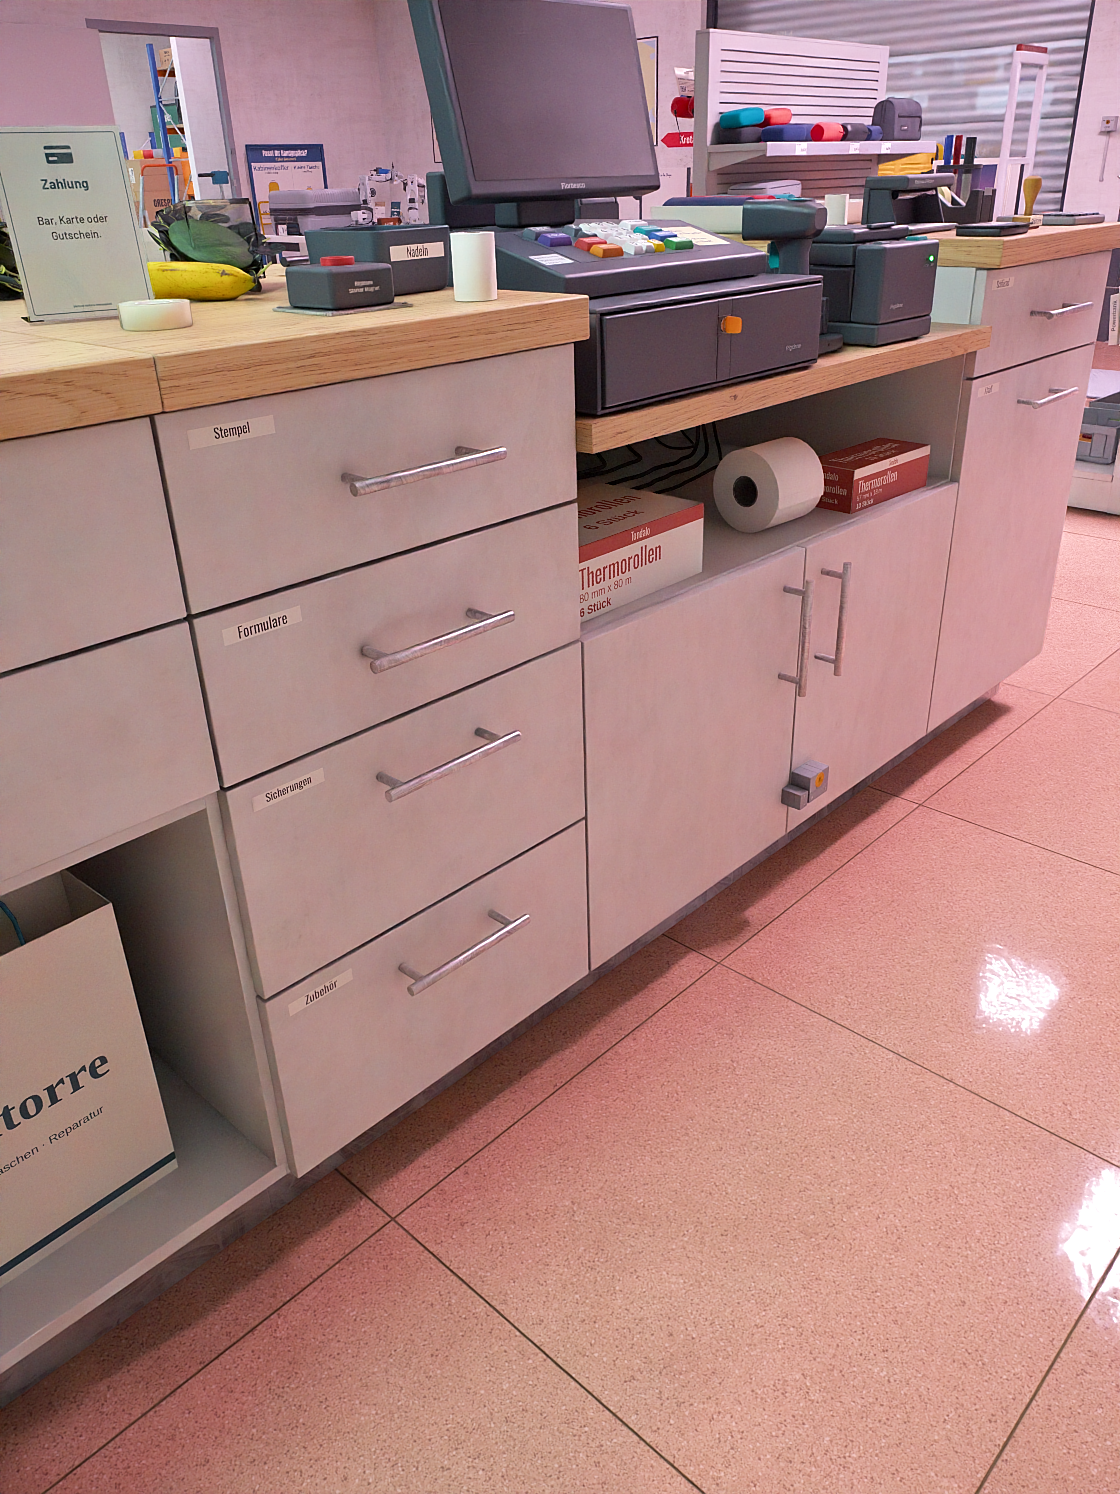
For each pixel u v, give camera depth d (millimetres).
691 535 1402
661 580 1382
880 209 1795
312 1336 1118
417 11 1173
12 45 8103
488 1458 1006
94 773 863
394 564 1018
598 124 1336
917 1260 1176
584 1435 1022
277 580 932
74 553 802
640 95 1383
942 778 2092
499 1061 1457
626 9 1357
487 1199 1261
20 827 832
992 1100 1373
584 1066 1444
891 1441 1010
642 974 1606
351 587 990
